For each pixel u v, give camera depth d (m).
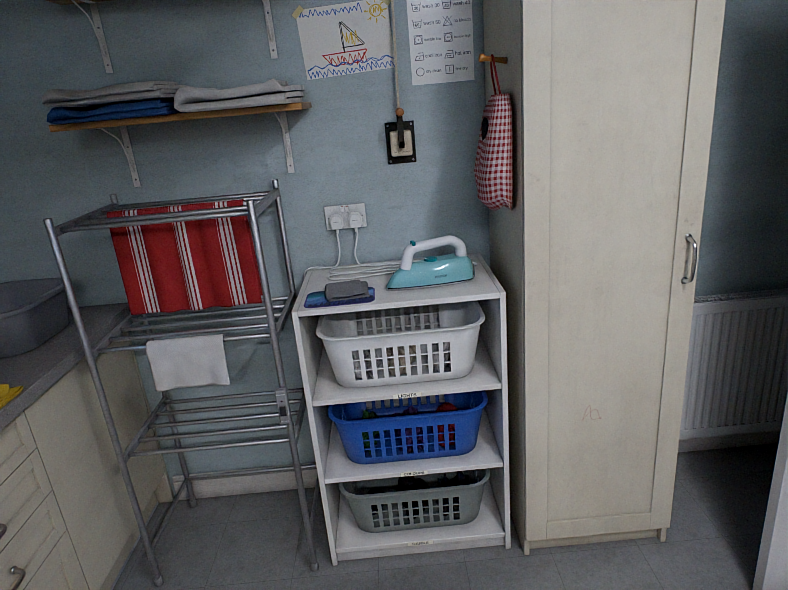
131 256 1.730
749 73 1.867
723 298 2.075
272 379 2.190
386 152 1.909
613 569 1.837
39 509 1.503
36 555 1.475
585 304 1.595
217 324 2.101
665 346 1.648
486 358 1.903
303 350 1.663
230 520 2.211
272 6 1.743
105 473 1.845
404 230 2.005
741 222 2.045
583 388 1.690
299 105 1.599
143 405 2.159
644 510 1.860
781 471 1.513
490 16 1.668
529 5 1.317
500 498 1.967
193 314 1.895
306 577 1.913
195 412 2.026
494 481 2.072
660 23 1.349
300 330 1.643
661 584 1.768
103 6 1.725
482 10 1.770
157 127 1.852
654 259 1.557
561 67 1.375
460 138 1.903
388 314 2.102
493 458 1.858
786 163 1.976
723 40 1.829
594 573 1.828
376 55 1.802
